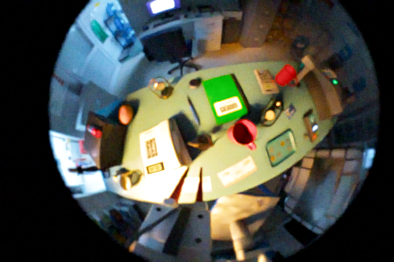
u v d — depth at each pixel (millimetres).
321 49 1158
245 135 366
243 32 1486
